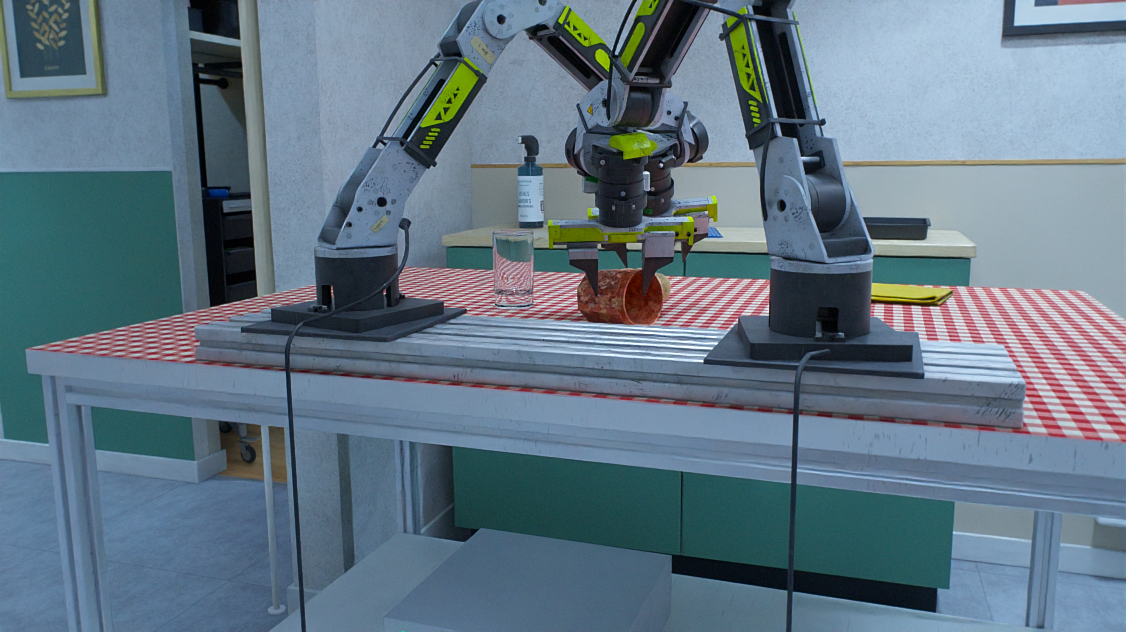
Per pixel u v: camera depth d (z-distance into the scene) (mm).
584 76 1199
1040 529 1529
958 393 756
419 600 1448
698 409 824
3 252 3068
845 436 782
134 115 2809
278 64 1871
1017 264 2190
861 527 2013
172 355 1065
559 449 891
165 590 2215
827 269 809
